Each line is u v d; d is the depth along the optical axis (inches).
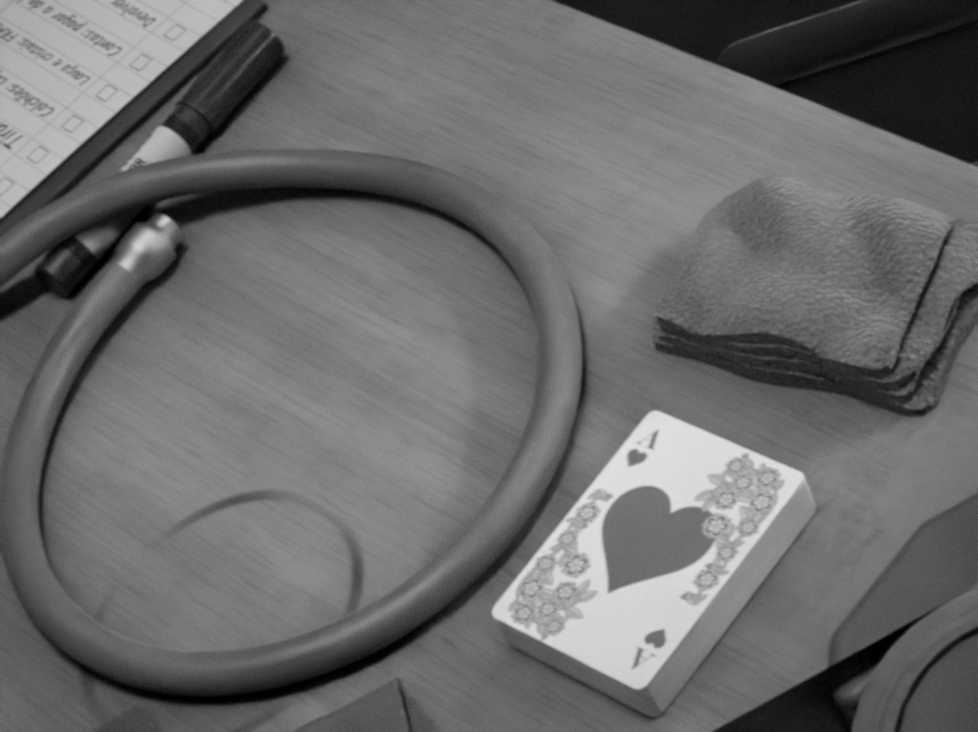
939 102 52.16
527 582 34.16
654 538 33.92
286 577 36.46
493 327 38.02
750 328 35.08
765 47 50.60
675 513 34.05
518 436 36.62
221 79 42.31
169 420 39.04
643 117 39.60
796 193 36.20
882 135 37.78
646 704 32.84
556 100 40.45
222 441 38.42
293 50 43.23
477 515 35.27
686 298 36.02
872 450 34.47
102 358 40.31
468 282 38.72
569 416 36.04
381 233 39.95
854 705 30.31
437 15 42.57
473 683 34.32
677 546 33.72
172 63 43.81
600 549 34.10
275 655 34.88
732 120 38.95
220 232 41.15
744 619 33.53
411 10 42.86
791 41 50.54
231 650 35.24
